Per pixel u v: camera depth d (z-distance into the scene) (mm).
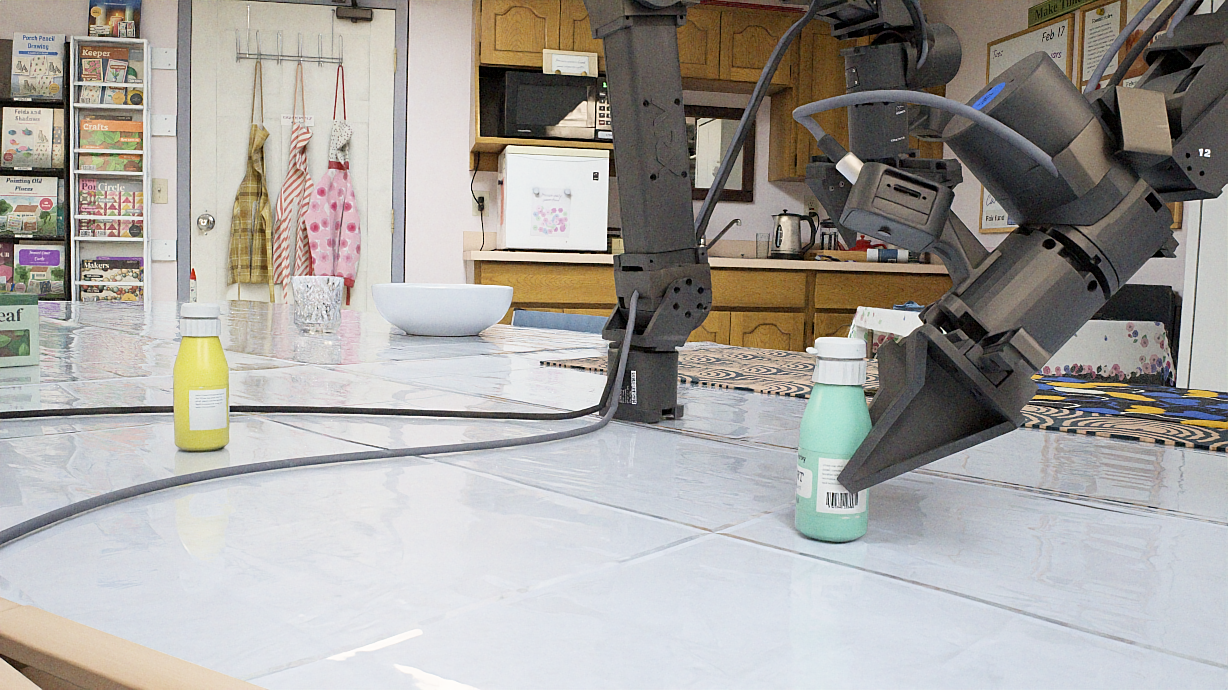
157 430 717
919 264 4538
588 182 4275
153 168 4390
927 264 4547
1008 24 4289
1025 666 325
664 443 726
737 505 542
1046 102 439
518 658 324
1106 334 3103
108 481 552
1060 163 437
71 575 388
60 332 1553
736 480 606
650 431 769
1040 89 438
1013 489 593
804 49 4621
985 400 432
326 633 339
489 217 4717
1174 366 3270
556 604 377
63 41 4218
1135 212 449
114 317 1945
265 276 4506
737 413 886
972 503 559
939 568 434
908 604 385
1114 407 953
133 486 513
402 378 1076
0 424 718
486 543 456
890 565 437
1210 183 440
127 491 507
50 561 404
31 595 363
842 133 4707
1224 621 368
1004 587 408
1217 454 732
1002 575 425
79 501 478
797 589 401
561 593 389
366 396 928
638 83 785
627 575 415
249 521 479
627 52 784
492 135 4676
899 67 905
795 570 427
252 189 4473
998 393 421
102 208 4314
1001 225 4325
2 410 781
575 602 379
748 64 4581
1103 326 3099
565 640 341
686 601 384
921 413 452
